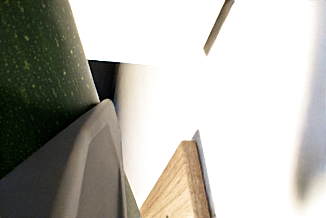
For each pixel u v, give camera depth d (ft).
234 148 0.723
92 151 0.201
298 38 0.500
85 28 0.728
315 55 0.456
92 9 0.681
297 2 0.501
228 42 0.787
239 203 0.672
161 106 1.470
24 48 0.182
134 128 2.240
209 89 0.901
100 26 0.730
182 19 0.745
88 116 0.210
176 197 0.948
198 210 0.806
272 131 0.571
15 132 0.195
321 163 0.429
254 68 0.651
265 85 0.605
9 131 0.193
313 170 0.445
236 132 0.719
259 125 0.620
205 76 0.938
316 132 0.447
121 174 0.245
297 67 0.502
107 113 0.242
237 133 0.714
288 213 0.495
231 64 0.765
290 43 0.523
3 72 0.177
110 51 0.809
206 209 0.815
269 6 0.593
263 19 0.617
